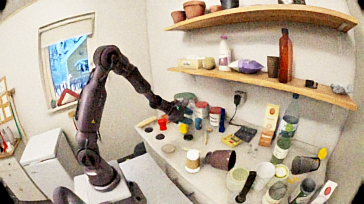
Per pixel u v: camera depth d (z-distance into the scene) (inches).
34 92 30.83
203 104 36.99
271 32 20.43
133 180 22.07
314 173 11.73
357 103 5.42
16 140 19.27
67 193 3.81
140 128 35.24
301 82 15.73
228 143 25.83
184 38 41.65
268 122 21.85
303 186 9.56
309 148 17.18
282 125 19.19
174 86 53.91
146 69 65.45
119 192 12.87
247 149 23.97
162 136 31.05
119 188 13.52
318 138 15.66
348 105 6.22
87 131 11.47
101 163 13.71
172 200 17.86
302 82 15.70
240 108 32.21
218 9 24.36
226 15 20.02
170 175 27.54
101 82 12.41
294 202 8.54
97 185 12.40
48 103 38.50
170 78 54.73
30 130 29.56
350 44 5.83
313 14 8.47
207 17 22.49
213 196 15.32
